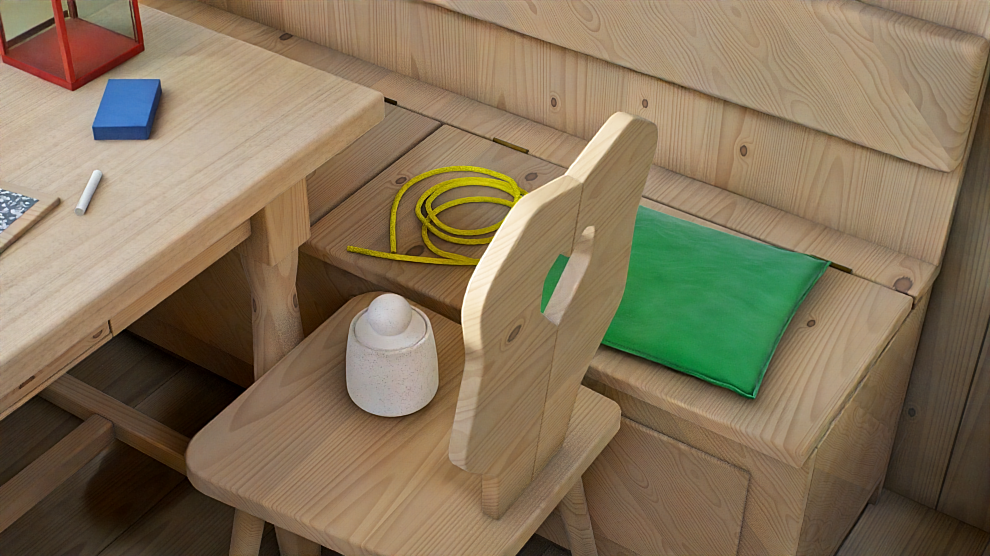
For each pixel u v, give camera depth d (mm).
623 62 2053
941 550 2190
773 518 1832
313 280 2108
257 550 1794
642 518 1961
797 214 2079
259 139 1652
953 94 1796
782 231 2053
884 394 1994
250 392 1773
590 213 1434
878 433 2061
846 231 2047
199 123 1677
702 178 2141
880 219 2005
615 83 2140
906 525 2229
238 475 1665
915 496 2262
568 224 1392
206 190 1572
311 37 2449
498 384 1418
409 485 1656
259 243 1764
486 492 1585
